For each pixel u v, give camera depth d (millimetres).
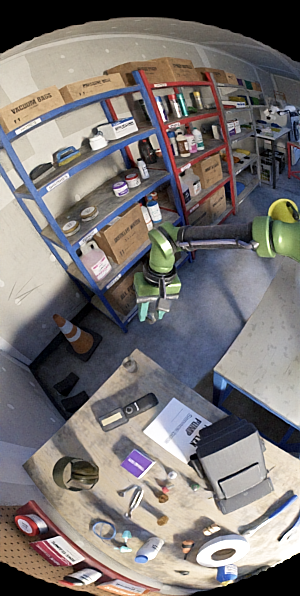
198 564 244
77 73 774
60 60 578
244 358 626
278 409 504
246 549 219
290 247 248
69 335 1725
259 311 692
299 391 507
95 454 601
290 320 637
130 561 302
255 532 285
